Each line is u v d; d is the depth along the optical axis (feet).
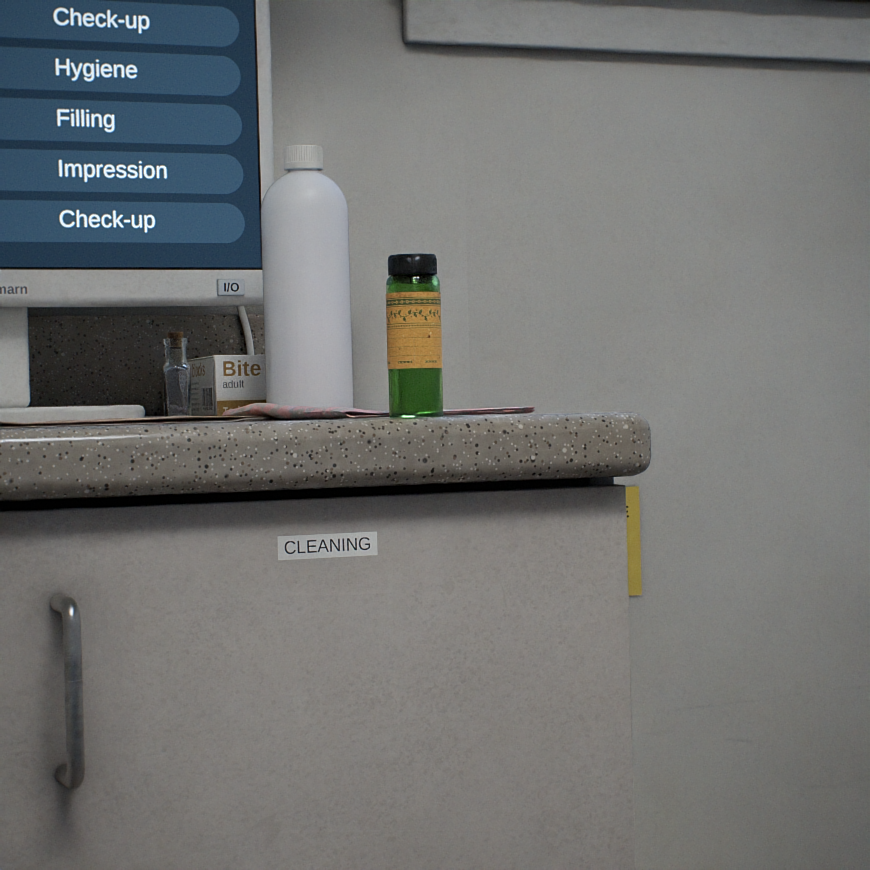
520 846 4.190
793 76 6.524
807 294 6.543
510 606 4.182
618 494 4.274
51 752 3.833
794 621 6.525
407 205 6.034
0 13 5.048
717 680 6.421
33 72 5.078
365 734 4.065
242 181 5.278
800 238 6.533
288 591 4.006
